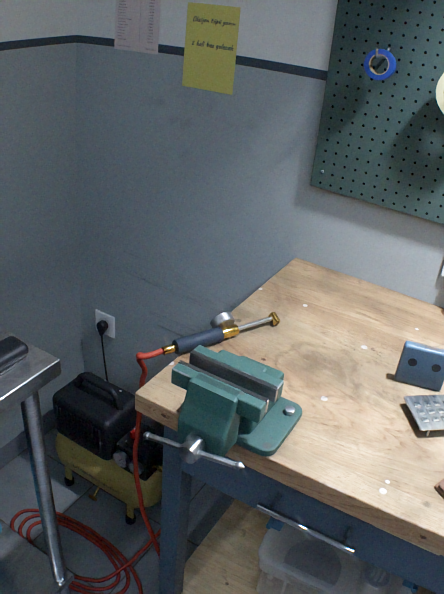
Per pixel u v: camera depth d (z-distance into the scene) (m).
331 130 1.213
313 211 1.343
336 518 0.846
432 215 1.171
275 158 1.339
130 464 1.548
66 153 1.632
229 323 1.081
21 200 1.538
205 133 1.411
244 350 1.051
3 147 1.415
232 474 0.929
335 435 0.871
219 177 1.442
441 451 0.853
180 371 0.780
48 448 1.928
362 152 1.197
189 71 1.359
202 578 1.340
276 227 1.415
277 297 1.232
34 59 1.397
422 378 0.983
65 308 1.873
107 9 1.406
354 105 1.163
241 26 1.242
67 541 1.605
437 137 1.099
